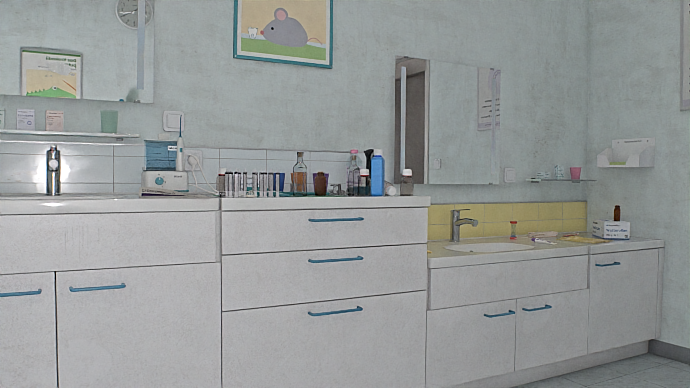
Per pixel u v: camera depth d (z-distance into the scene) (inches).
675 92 110.49
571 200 127.34
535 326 95.32
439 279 85.01
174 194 76.27
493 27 114.51
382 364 80.57
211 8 86.76
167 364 66.00
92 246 61.69
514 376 97.10
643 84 116.69
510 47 116.92
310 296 74.75
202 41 86.27
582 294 100.91
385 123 102.67
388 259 80.48
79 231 61.01
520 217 119.24
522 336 93.90
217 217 69.16
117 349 63.25
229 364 69.67
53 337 60.01
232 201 69.21
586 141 129.24
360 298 78.46
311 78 95.31
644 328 110.46
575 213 127.62
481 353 89.60
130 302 63.81
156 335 65.31
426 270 83.79
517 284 92.92
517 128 118.52
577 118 127.52
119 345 63.34
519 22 117.98
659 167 113.76
